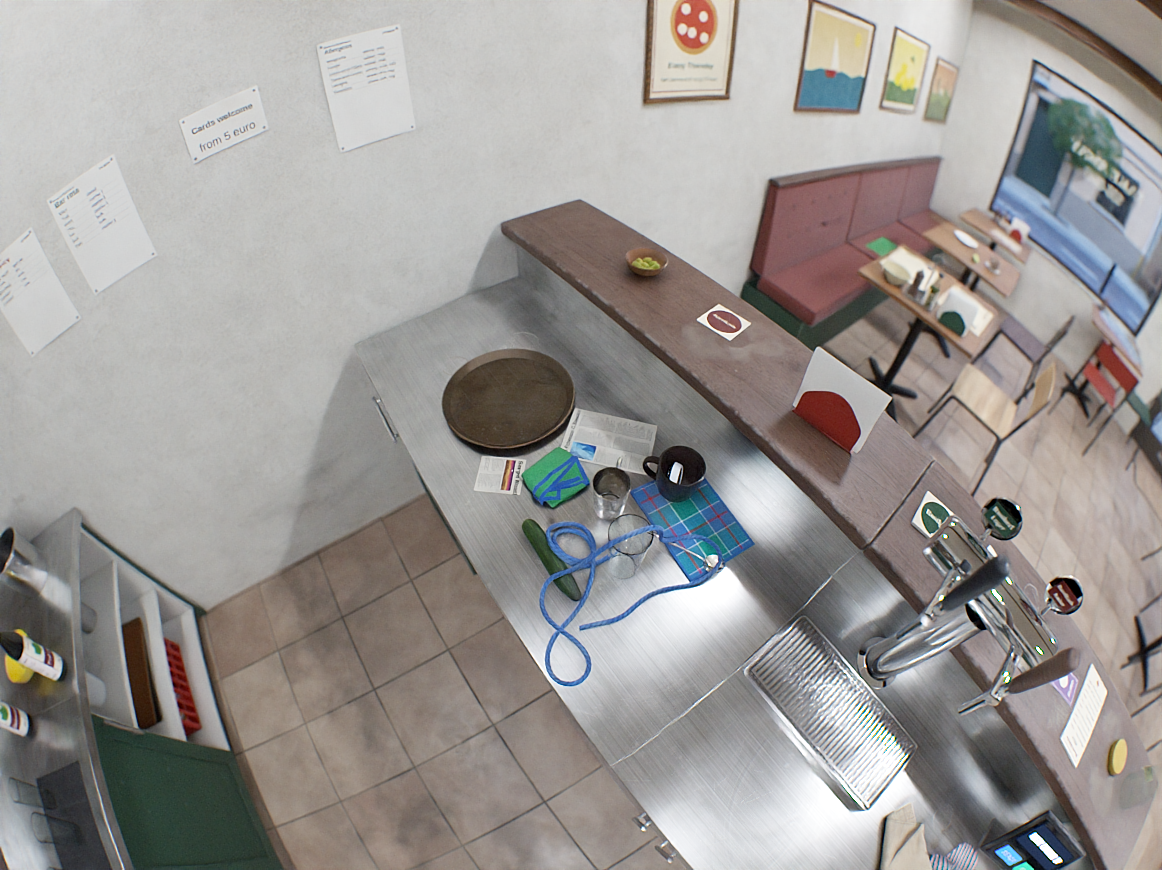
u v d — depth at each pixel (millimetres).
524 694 1546
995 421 1675
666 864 1123
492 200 1336
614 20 1071
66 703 616
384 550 1914
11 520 824
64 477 937
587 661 796
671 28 1165
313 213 1048
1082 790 275
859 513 722
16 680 565
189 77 618
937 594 475
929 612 459
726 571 901
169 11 472
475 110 1098
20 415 737
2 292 548
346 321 1327
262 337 1182
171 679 1261
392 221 1201
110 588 1110
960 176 2914
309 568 1853
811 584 867
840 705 682
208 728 1268
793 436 833
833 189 2225
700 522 970
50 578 830
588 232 1315
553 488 1022
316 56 769
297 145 900
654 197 1686
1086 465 1956
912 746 599
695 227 1936
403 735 1438
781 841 555
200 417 1195
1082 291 2219
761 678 736
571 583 867
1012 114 2071
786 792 615
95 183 612
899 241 2762
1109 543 1557
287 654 1606
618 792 1308
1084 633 1284
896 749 604
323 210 1059
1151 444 1815
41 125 418
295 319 1216
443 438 1134
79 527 983
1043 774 360
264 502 1564
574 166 1404
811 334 2413
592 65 1161
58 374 788
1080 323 2352
